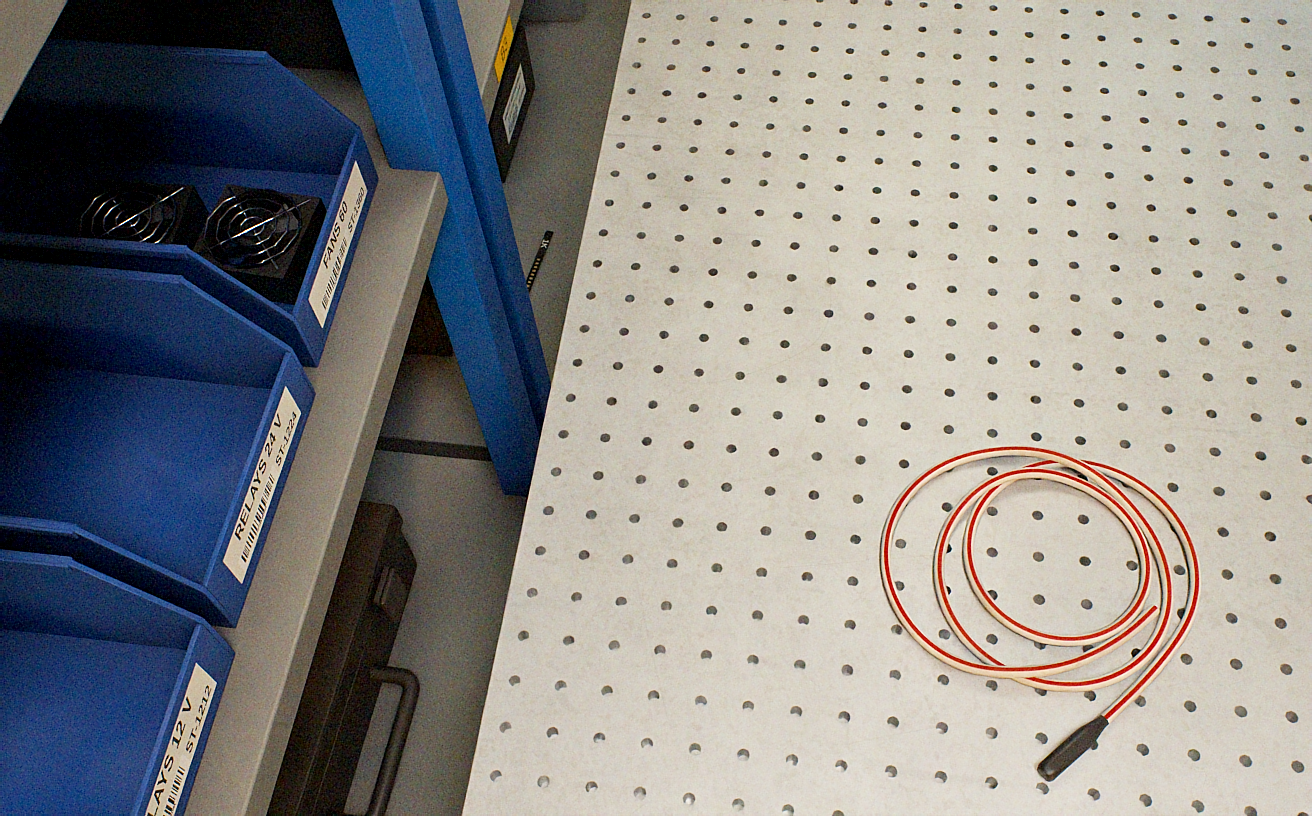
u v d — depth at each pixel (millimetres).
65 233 779
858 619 690
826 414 757
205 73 730
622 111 891
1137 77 882
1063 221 821
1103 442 738
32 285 657
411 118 756
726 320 795
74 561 558
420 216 777
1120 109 868
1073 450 736
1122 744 648
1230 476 722
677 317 799
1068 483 720
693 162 863
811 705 667
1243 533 704
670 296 807
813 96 889
